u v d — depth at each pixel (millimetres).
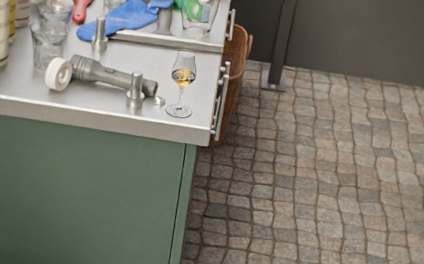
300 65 3684
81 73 1649
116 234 1755
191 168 1666
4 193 1722
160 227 1739
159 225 1737
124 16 1920
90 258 1790
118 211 1726
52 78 1600
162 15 1911
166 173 1674
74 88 1647
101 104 1612
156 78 1722
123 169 1676
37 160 1678
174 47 1845
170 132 1604
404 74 3674
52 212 1738
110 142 1647
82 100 1615
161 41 1842
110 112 1594
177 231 1743
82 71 1647
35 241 1777
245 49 3269
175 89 1696
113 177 1686
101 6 1964
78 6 1914
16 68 1680
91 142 1650
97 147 1655
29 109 1599
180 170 1668
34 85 1636
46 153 1669
